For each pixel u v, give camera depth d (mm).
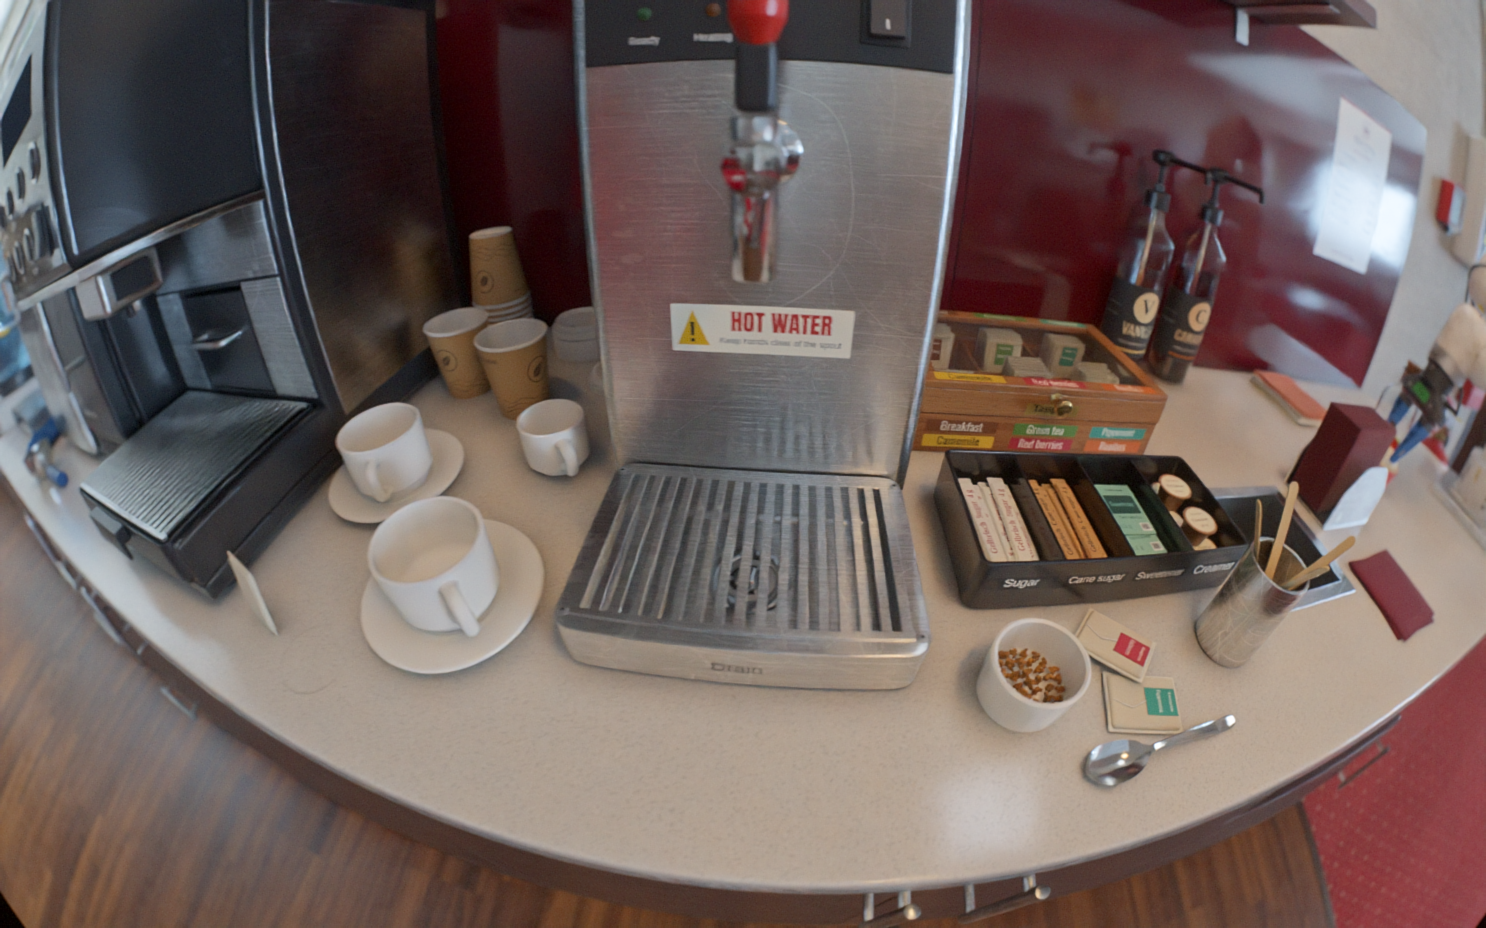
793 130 275
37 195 101
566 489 444
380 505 398
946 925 634
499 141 619
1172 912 504
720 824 214
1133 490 395
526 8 523
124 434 341
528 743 245
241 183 278
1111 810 192
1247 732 204
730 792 230
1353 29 326
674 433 394
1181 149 528
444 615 281
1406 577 248
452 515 337
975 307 689
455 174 644
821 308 334
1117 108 521
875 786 231
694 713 272
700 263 325
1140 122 523
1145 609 314
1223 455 478
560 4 522
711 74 265
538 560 349
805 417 377
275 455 350
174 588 272
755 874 190
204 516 267
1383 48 311
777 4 174
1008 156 580
